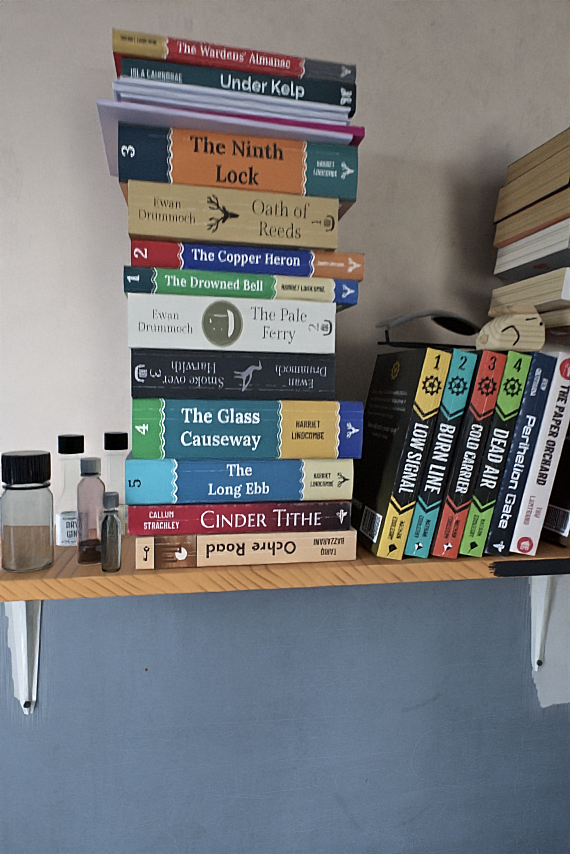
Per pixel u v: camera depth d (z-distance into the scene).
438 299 0.661
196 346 0.454
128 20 0.572
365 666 0.685
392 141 0.634
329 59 0.613
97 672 0.624
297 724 0.675
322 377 0.479
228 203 0.450
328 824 0.694
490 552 0.514
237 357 0.463
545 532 0.573
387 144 0.634
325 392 0.481
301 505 0.481
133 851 0.650
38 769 0.621
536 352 0.505
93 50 0.568
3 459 0.441
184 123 0.439
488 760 0.730
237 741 0.662
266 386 0.470
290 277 0.471
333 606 0.670
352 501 0.588
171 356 0.452
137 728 0.638
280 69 0.453
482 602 0.708
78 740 0.626
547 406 0.512
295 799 0.683
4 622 0.600
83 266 0.584
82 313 0.588
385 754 0.701
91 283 0.587
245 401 0.469
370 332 0.649
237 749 0.663
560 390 0.513
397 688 0.696
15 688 0.609
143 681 0.635
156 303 0.446
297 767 0.680
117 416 0.604
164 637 0.635
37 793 0.623
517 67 0.655
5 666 0.605
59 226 0.576
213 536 0.469
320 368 0.478
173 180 0.447
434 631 0.699
